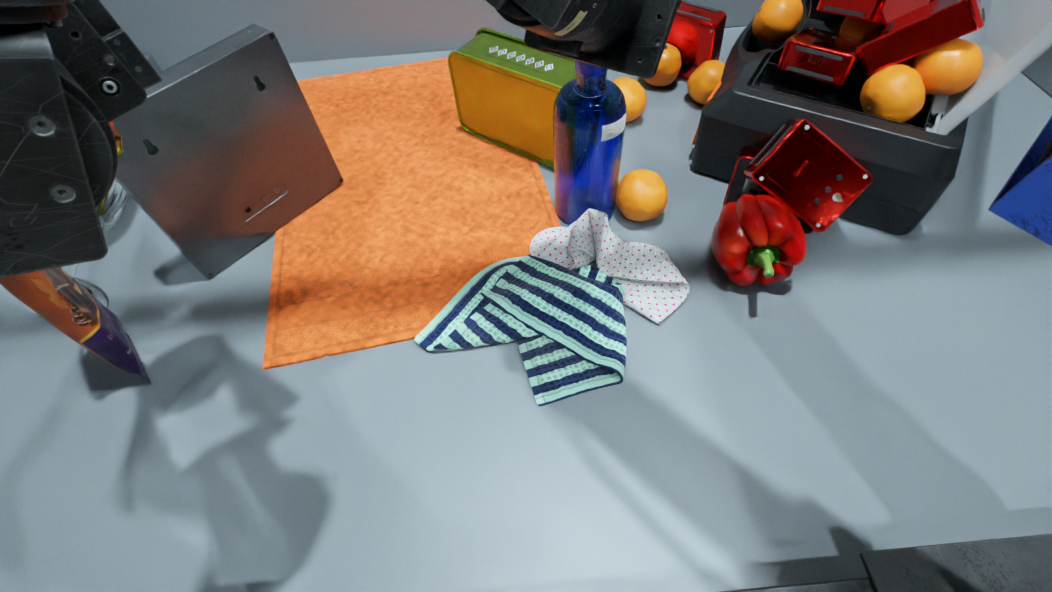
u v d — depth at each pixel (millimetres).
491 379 519
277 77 567
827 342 528
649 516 436
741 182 603
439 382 520
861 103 579
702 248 611
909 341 525
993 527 420
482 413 498
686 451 468
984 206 632
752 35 735
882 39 551
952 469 448
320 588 414
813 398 493
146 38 857
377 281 596
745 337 536
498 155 723
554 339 534
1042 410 476
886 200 581
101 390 531
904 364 510
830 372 508
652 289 572
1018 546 378
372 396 514
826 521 428
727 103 606
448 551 427
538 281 555
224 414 509
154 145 523
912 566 374
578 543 426
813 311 552
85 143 184
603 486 452
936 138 533
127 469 480
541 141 682
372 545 432
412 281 594
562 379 513
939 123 573
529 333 537
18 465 487
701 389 503
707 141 645
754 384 504
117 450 491
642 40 353
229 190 583
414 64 878
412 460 473
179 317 583
